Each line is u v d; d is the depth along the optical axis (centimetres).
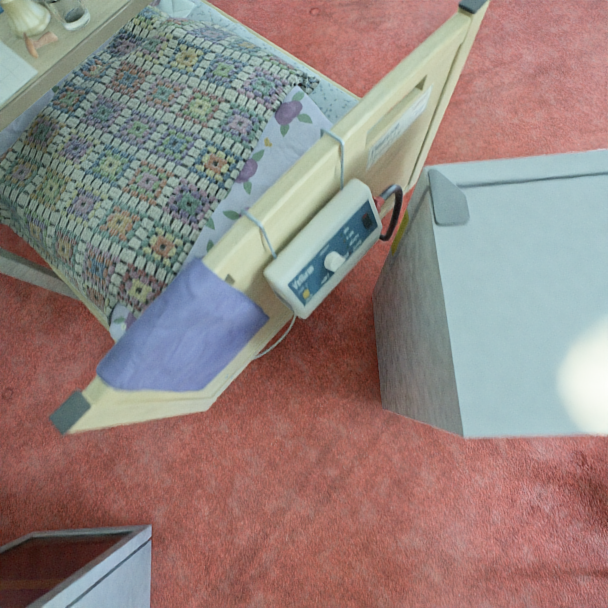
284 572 120.5
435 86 73.4
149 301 75.0
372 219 71.5
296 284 66.4
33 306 157.2
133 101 84.5
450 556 116.8
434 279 58.3
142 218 76.2
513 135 154.8
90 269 77.1
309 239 65.1
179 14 109.6
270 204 53.9
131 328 51.7
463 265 55.2
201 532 126.4
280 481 128.2
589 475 118.8
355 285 144.5
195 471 132.1
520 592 112.4
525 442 123.3
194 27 89.7
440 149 156.6
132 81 86.2
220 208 77.7
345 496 124.7
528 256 54.5
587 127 152.1
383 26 178.1
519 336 51.6
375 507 122.9
